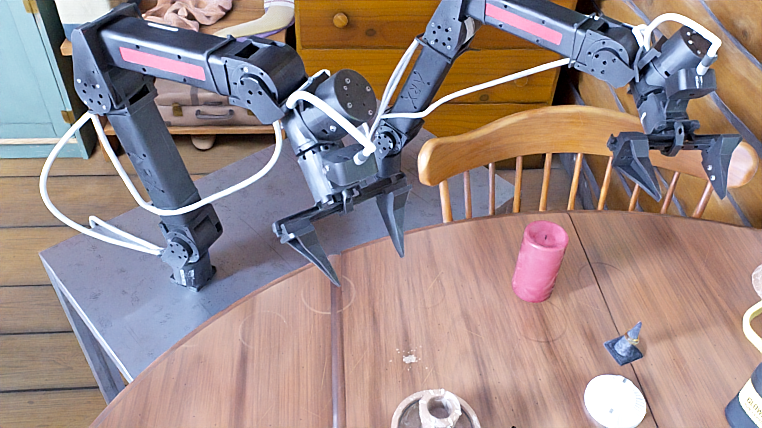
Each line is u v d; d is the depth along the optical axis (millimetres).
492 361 882
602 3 2085
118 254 1110
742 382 876
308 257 757
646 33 859
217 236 1014
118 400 818
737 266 1038
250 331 901
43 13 1984
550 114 1130
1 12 1955
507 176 2371
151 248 1120
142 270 1086
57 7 1952
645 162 823
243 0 2296
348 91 699
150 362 955
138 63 784
